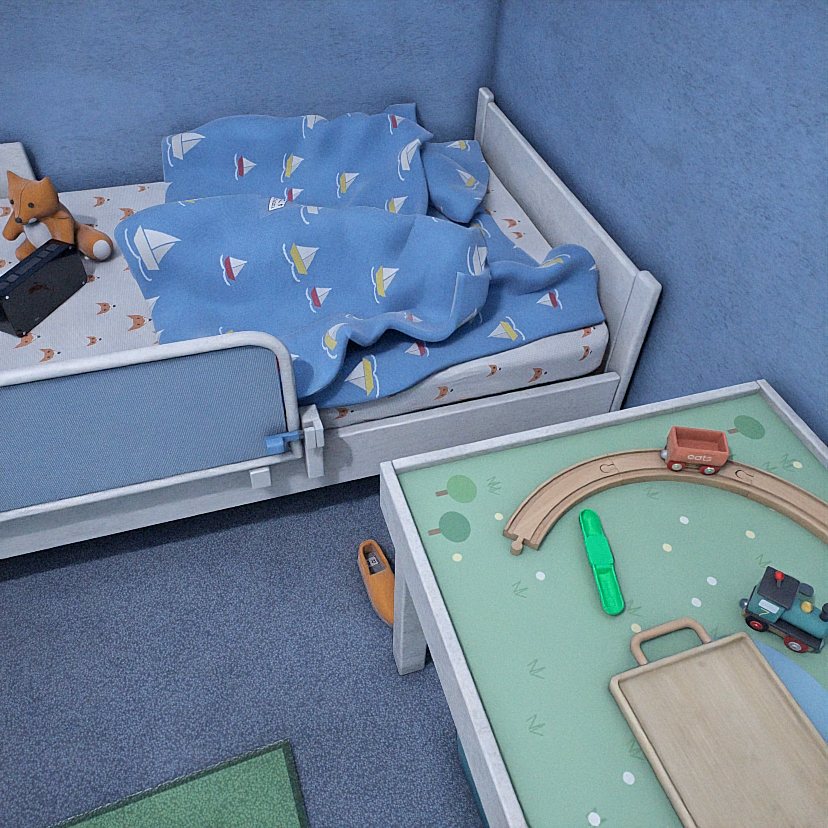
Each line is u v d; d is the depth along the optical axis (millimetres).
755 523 803
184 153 1365
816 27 795
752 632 714
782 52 843
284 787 1015
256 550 1279
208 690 1109
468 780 1007
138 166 1512
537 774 617
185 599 1211
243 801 1001
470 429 1225
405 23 1471
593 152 1267
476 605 723
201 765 1036
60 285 1202
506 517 797
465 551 765
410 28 1481
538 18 1362
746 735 640
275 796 1007
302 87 1498
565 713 653
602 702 661
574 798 606
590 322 1205
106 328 1182
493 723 645
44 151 1438
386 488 818
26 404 881
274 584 1235
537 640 700
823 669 691
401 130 1403
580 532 787
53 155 1448
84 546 1274
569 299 1231
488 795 630
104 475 1004
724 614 726
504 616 716
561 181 1350
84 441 950
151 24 1339
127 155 1490
